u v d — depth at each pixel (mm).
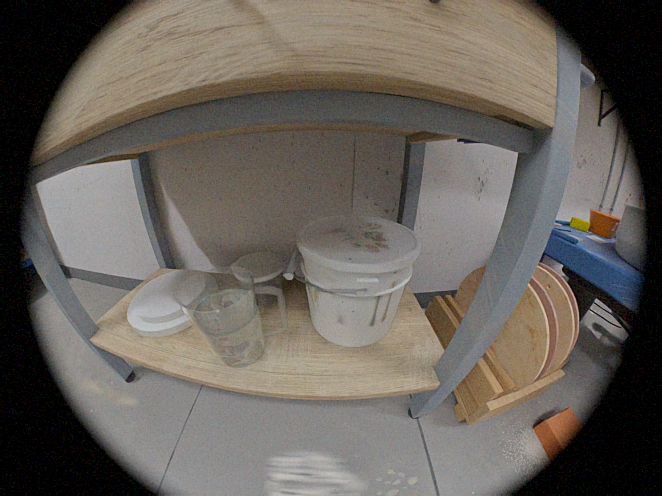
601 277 221
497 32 69
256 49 80
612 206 492
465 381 317
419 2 66
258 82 96
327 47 82
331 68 88
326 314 307
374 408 359
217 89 96
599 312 470
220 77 86
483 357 317
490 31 70
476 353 206
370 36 79
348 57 85
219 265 590
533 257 143
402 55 83
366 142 450
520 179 140
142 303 324
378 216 531
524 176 134
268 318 388
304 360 300
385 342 337
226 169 467
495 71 82
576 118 86
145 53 70
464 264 606
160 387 332
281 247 566
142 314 296
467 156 458
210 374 251
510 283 155
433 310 504
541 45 66
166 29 66
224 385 239
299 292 477
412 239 313
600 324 412
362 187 498
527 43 68
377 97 112
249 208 515
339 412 353
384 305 286
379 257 253
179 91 86
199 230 538
